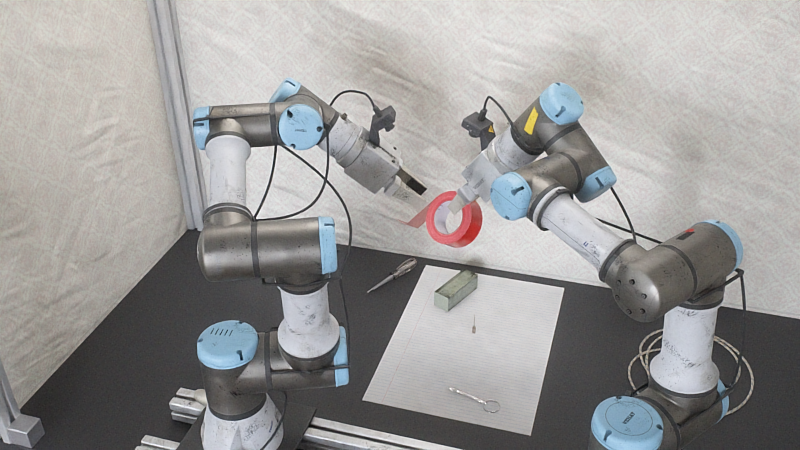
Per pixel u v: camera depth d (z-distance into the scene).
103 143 1.579
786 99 1.421
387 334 1.614
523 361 1.544
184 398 1.430
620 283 0.997
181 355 1.572
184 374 1.528
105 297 1.660
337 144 1.288
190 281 1.766
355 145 1.289
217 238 1.056
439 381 1.503
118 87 1.598
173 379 1.518
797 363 1.530
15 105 1.341
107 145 1.592
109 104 1.579
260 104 1.195
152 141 1.739
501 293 1.716
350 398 1.471
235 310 1.682
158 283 1.762
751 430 1.396
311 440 1.353
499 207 1.119
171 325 1.646
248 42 1.671
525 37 1.498
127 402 1.471
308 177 1.805
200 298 1.717
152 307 1.694
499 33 1.508
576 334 1.606
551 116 1.161
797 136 1.449
